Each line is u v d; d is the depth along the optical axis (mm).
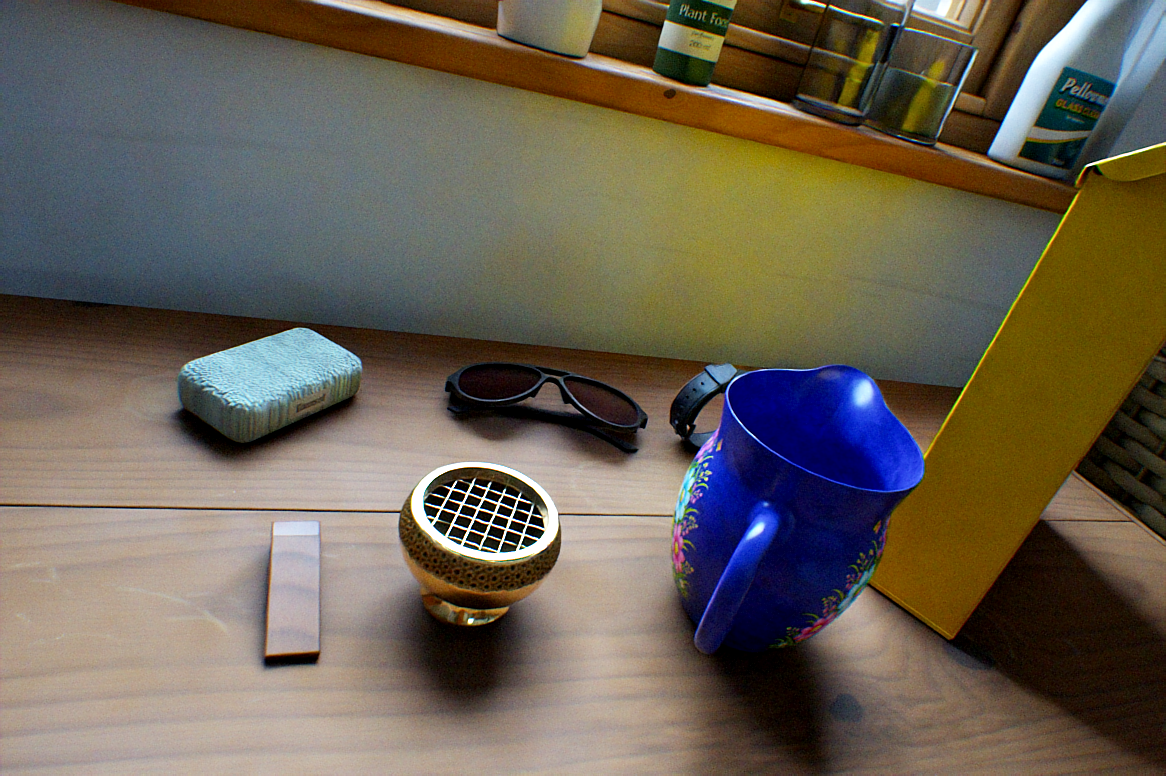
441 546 298
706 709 328
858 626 401
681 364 645
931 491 398
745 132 599
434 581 301
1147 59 715
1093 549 540
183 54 494
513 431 486
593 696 319
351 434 440
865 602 421
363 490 399
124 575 313
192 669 284
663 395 585
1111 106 747
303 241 584
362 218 586
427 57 508
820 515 301
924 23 732
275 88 520
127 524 338
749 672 353
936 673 384
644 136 610
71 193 522
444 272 629
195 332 496
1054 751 356
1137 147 750
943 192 718
